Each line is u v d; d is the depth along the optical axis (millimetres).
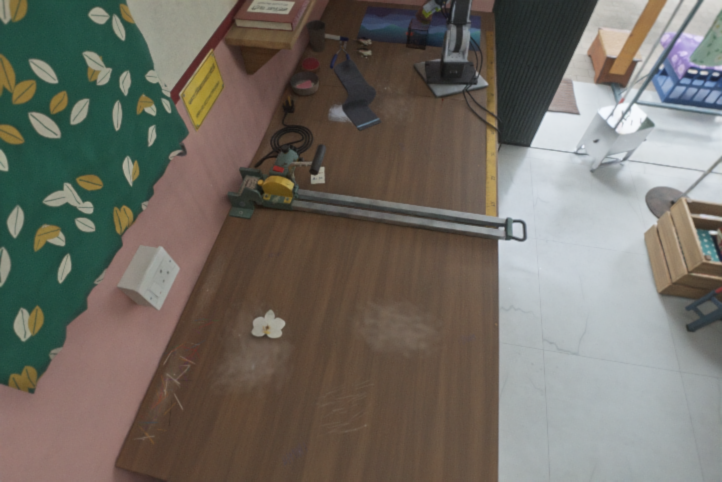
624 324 1769
